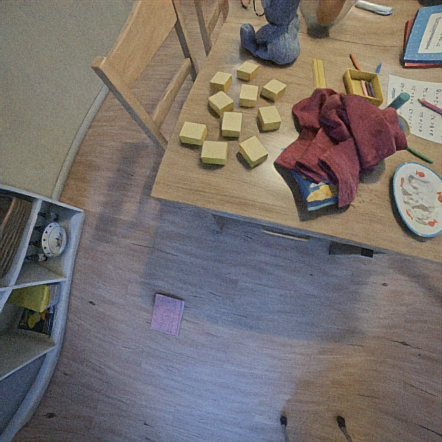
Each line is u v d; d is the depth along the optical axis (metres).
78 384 0.967
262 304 1.048
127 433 0.915
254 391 0.955
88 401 0.949
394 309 1.006
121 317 1.047
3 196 0.708
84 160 1.236
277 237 1.108
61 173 1.157
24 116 0.843
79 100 1.114
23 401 0.896
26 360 0.814
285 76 0.429
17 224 0.680
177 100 1.292
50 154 1.025
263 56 0.418
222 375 0.980
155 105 1.292
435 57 0.422
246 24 0.389
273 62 0.440
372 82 0.416
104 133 1.268
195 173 0.386
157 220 1.141
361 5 0.473
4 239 0.643
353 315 1.016
